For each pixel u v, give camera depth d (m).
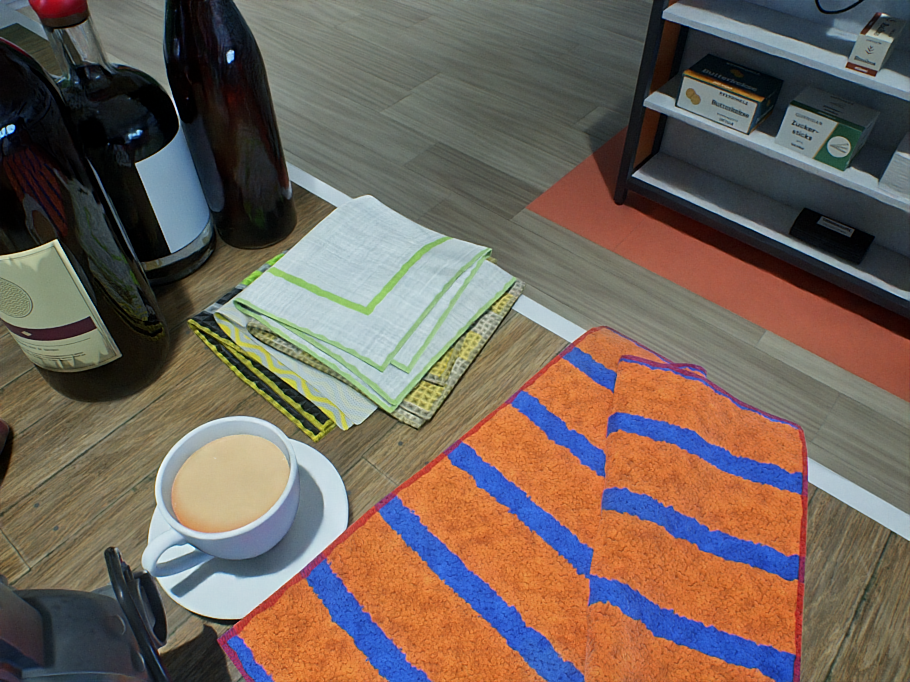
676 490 0.447
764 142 1.712
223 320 0.553
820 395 1.639
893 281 1.756
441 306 0.549
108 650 0.274
